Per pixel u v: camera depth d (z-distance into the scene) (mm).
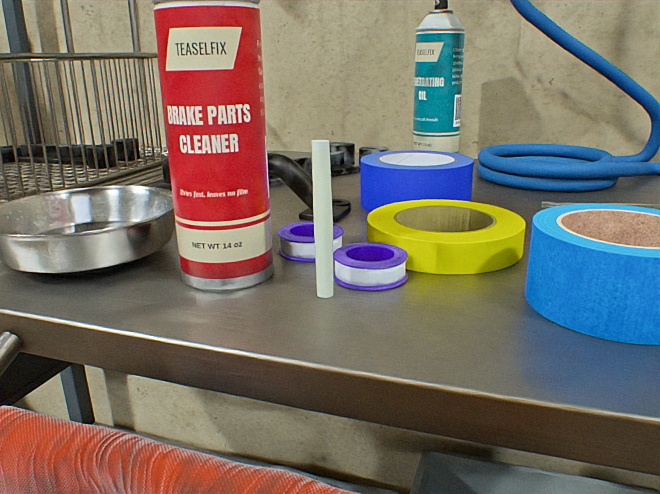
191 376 311
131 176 761
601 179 624
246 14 328
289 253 429
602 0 748
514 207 566
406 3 833
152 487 257
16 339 348
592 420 241
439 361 281
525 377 265
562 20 772
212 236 359
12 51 1037
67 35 938
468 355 286
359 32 870
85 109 1089
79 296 367
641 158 731
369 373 273
